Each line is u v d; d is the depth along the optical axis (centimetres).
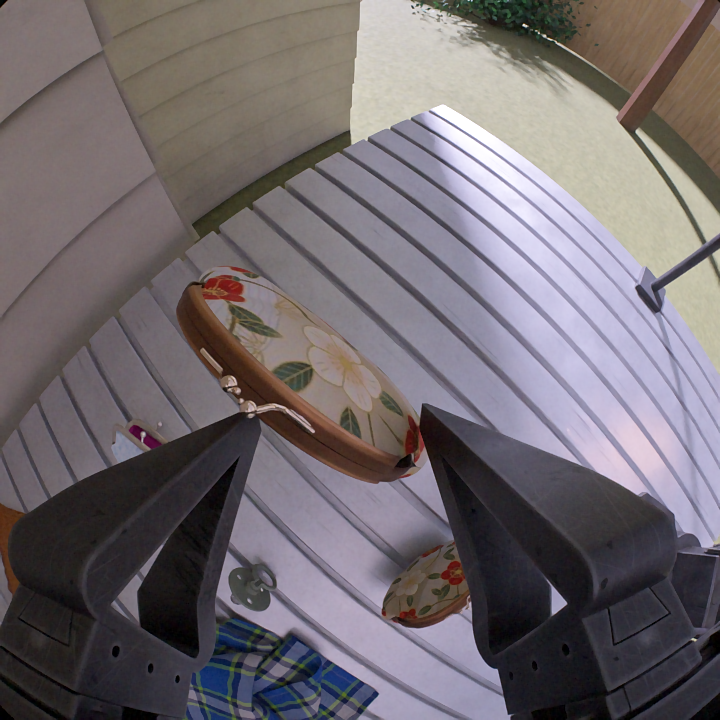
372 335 34.1
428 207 40.2
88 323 33.6
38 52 9.0
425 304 36.9
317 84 115.4
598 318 38.0
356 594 27.2
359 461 7.0
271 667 21.3
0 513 22.2
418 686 23.1
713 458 33.5
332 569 27.0
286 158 142.4
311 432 6.2
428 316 35.3
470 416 32.4
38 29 7.5
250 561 26.3
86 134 18.3
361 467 7.1
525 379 34.2
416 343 34.3
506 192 43.0
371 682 23.0
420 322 35.0
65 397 28.6
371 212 39.2
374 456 7.1
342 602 25.9
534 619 5.6
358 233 37.8
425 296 36.0
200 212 128.5
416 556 27.8
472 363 34.2
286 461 29.7
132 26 45.6
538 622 5.6
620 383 35.4
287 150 138.7
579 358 35.8
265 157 132.6
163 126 82.7
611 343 37.1
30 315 25.2
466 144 45.8
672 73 140.4
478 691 22.9
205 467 6.7
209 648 5.5
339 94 129.6
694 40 95.6
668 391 36.0
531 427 32.6
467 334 35.1
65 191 20.3
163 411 29.7
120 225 29.2
